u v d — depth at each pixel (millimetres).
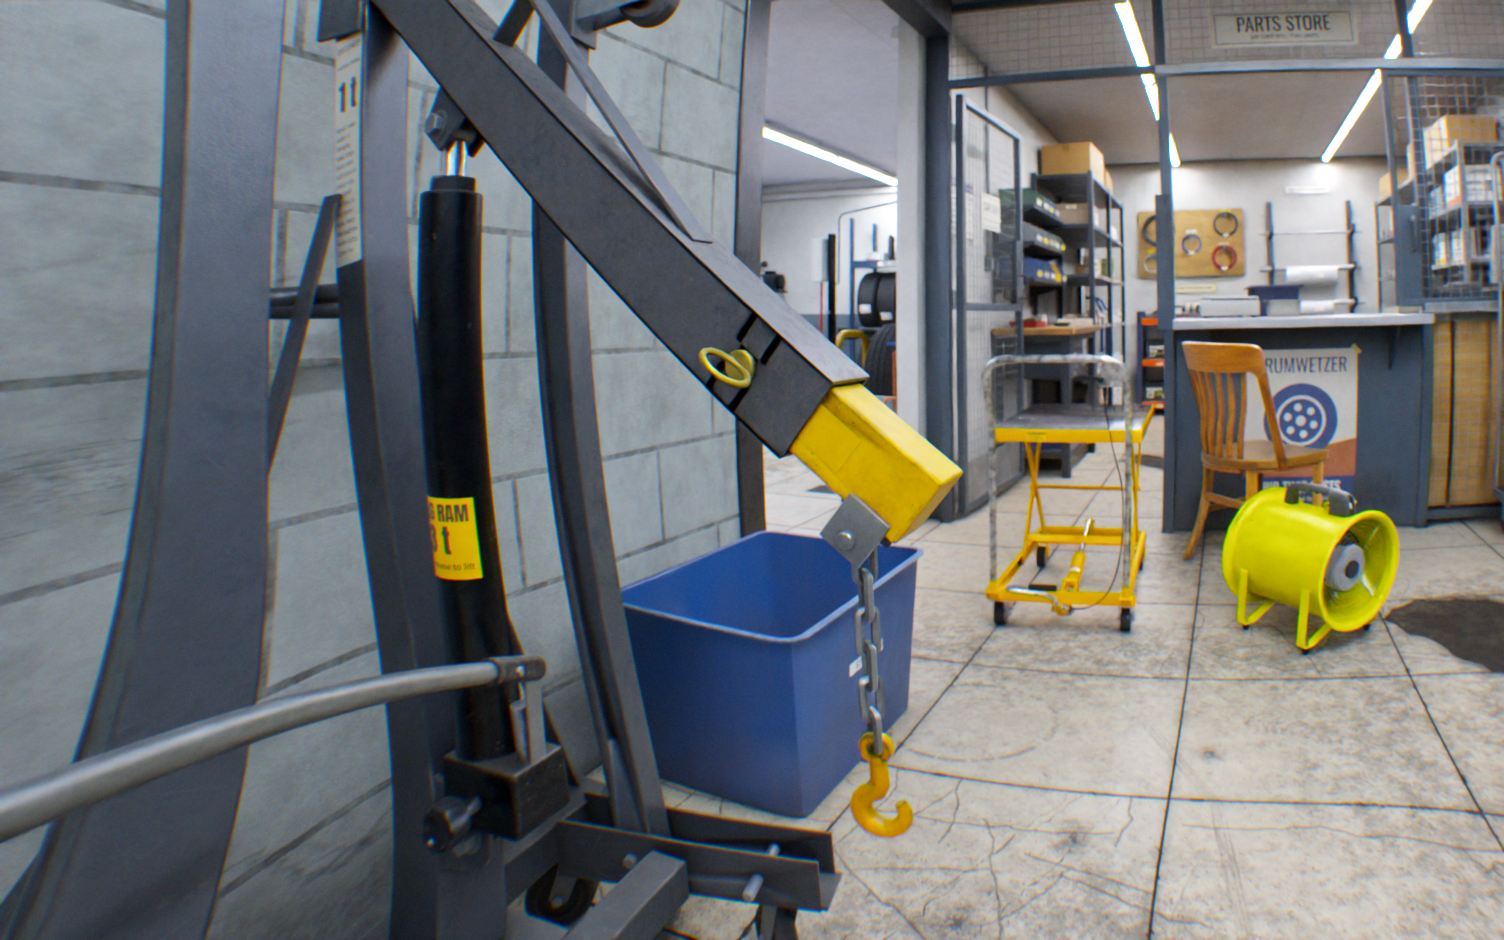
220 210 547
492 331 1274
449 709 747
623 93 1637
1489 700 1564
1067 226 5917
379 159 812
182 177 532
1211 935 968
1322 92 5353
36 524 711
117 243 747
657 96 1755
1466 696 1600
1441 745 1409
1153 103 5625
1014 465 4556
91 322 732
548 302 967
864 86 5346
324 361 940
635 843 905
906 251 3785
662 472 1734
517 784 677
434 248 733
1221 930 977
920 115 3852
